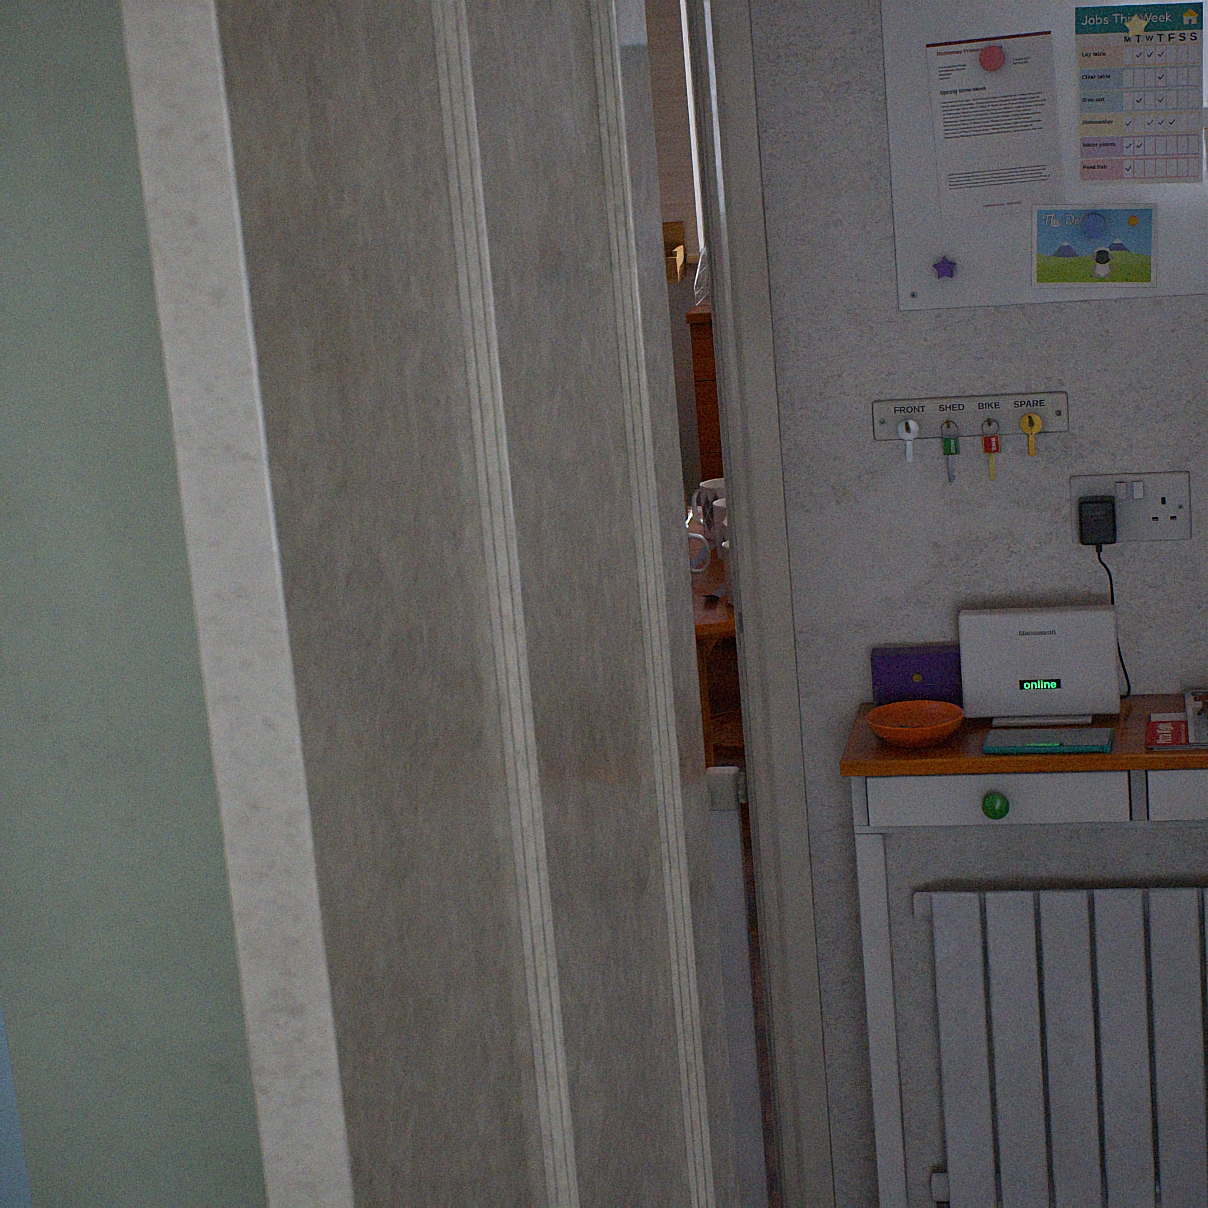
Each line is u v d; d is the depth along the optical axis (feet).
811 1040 12.394
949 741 11.390
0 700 6.579
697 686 6.210
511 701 4.629
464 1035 4.320
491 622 4.579
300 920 3.508
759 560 11.893
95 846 6.629
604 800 5.398
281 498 3.410
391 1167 3.765
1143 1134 11.996
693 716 6.147
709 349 23.226
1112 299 11.387
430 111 4.319
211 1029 6.694
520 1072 4.662
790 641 11.957
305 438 3.511
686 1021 6.060
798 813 12.142
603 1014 5.128
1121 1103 11.979
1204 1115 11.928
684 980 6.040
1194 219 11.243
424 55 4.296
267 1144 3.594
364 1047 3.664
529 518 4.694
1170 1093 11.928
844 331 11.648
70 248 6.272
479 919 4.435
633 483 5.757
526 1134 4.688
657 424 5.852
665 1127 5.882
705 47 11.418
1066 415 11.525
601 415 5.501
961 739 11.402
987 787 11.190
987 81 11.252
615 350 5.659
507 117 4.643
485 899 4.476
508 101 4.654
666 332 5.993
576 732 4.990
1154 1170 12.041
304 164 3.547
